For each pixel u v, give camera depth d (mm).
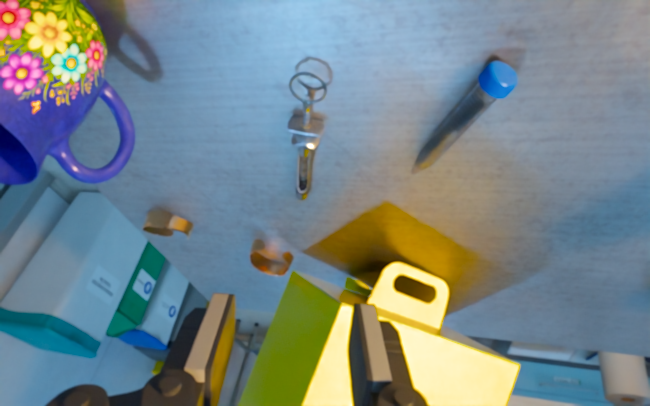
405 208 425
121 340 2781
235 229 531
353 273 563
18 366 2217
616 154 319
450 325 637
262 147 394
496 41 267
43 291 2014
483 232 432
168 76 346
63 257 2122
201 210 510
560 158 333
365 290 583
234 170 432
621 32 247
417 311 514
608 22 244
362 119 341
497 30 261
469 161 355
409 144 353
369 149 368
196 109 371
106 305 2209
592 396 2691
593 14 242
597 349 602
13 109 241
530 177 356
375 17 270
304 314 465
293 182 428
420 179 386
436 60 286
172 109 377
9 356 2169
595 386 2720
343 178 407
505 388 484
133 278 2489
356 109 334
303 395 400
